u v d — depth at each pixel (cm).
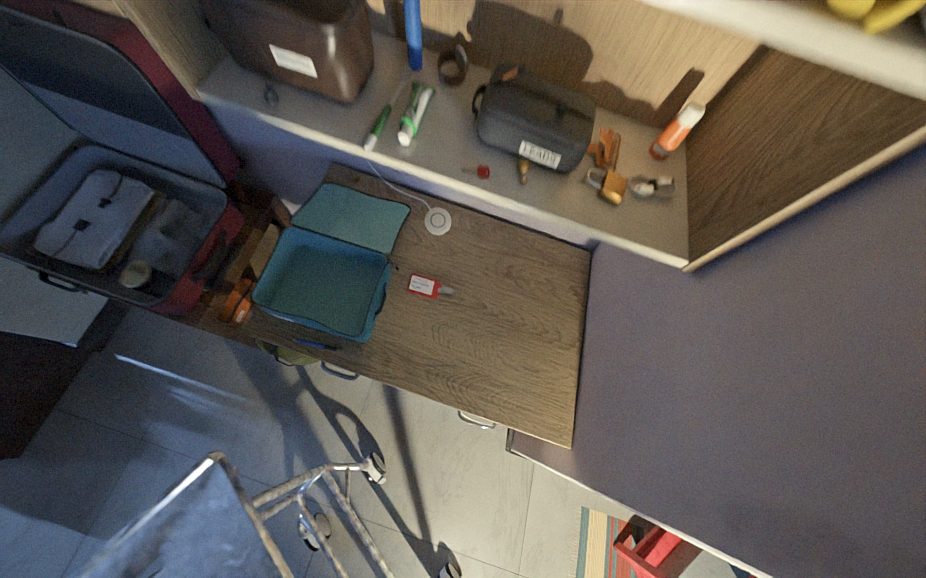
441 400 75.1
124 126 92.2
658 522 43.9
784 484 29.9
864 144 28.4
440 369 77.6
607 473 58.8
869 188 29.3
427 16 52.6
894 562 22.1
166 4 41.5
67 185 104.2
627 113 56.3
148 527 46.5
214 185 104.7
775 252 36.9
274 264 75.1
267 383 137.1
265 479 124.9
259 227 119.1
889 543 22.5
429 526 125.8
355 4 42.9
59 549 110.8
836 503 25.9
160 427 126.9
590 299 88.2
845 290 29.1
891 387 24.5
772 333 34.8
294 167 107.7
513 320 84.3
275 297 78.6
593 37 47.9
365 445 133.2
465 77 54.4
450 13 51.1
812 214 33.9
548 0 45.7
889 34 22.0
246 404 133.3
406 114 47.3
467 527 127.2
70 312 120.8
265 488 123.9
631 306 65.6
